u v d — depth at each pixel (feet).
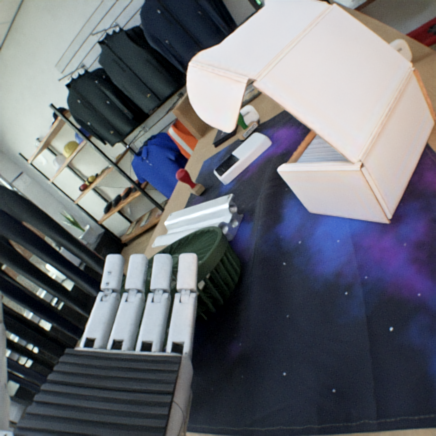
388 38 1.848
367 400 0.595
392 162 0.869
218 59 0.853
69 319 5.993
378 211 0.871
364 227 0.951
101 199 13.164
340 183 0.889
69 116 10.074
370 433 0.546
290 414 0.690
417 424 0.501
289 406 0.708
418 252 0.755
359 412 0.589
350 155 0.779
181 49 7.179
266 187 1.476
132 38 7.266
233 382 0.874
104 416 0.402
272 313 0.963
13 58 9.033
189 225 1.696
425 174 0.906
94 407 0.416
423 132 0.968
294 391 0.730
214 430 0.791
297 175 1.016
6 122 10.982
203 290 1.150
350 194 0.901
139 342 0.600
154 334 0.615
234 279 1.097
